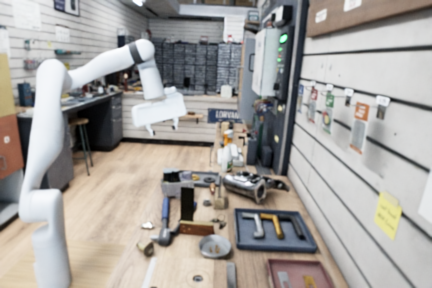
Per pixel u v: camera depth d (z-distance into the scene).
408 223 0.470
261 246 0.763
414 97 0.473
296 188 1.157
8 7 2.489
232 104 4.218
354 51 0.726
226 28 6.515
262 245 0.762
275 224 0.865
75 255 0.970
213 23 7.300
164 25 7.344
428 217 0.422
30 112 2.235
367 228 0.599
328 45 0.885
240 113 2.072
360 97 0.664
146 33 6.855
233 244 0.791
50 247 0.762
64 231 0.802
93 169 3.325
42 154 0.772
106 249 1.013
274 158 1.443
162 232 0.790
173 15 6.709
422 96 0.454
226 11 6.399
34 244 0.756
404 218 0.483
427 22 0.448
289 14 1.225
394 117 0.527
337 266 0.719
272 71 1.390
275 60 1.374
